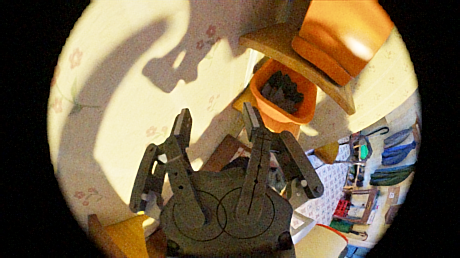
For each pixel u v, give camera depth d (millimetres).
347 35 51
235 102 360
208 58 129
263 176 52
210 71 153
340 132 525
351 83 288
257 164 58
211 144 417
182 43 80
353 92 304
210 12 74
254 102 366
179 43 77
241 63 229
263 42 141
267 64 332
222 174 60
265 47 139
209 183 55
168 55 76
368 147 480
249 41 145
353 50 58
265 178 52
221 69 176
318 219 840
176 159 58
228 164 505
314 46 99
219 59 152
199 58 115
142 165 56
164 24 50
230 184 55
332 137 612
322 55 99
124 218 75
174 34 65
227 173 60
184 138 87
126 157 80
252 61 259
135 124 81
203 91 170
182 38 76
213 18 84
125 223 68
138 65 55
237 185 54
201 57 117
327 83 117
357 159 1092
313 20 70
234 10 94
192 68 117
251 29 161
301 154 65
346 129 469
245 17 121
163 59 75
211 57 133
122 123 65
